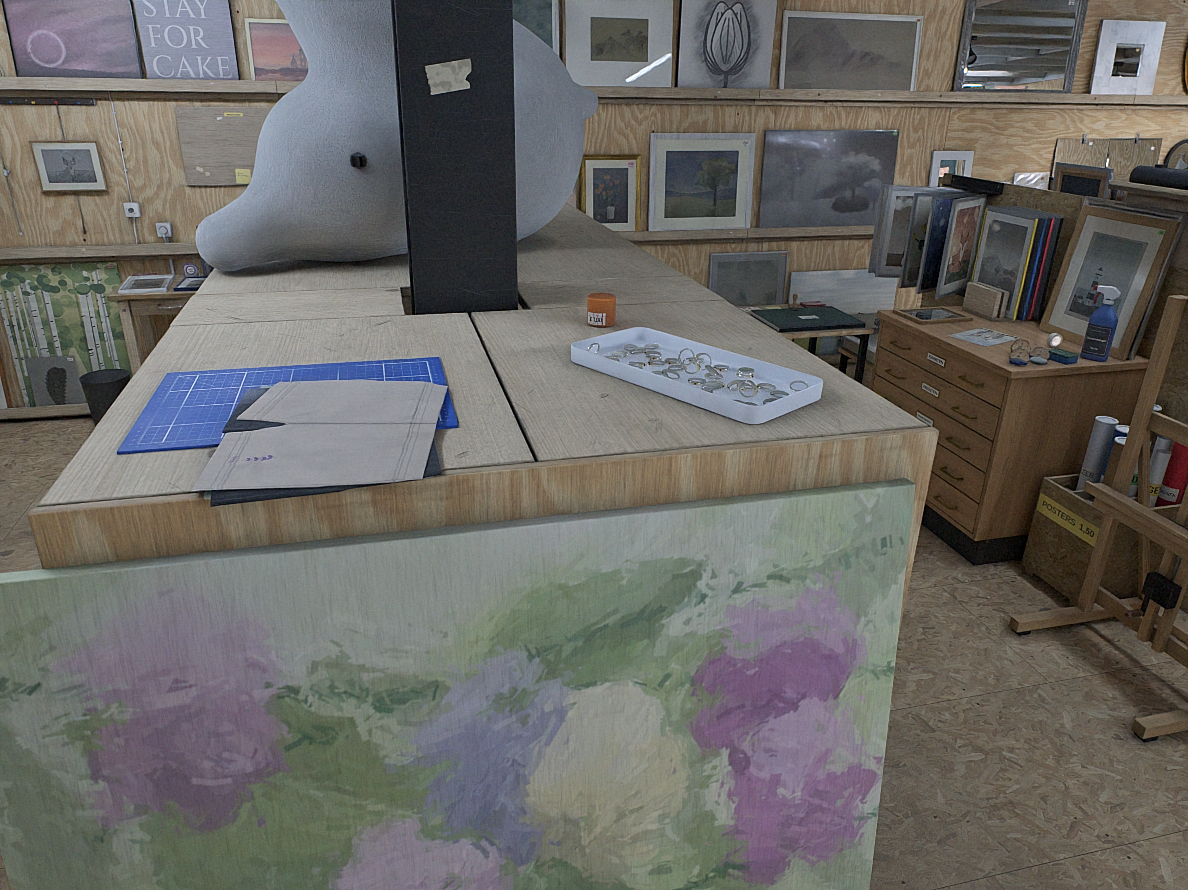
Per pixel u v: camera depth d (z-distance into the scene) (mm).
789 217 5312
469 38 1086
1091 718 2618
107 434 780
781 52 4921
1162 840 2197
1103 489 2833
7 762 677
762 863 914
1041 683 2767
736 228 5252
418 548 711
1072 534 3130
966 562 3462
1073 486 3286
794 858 923
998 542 3420
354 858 784
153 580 664
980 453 3269
